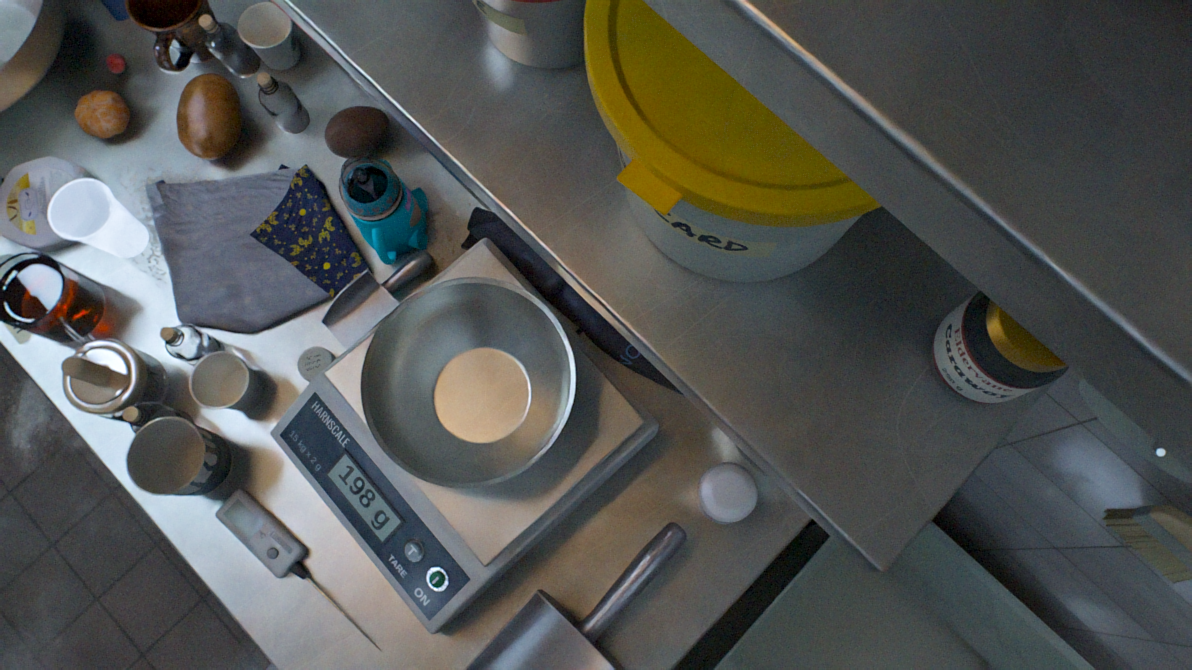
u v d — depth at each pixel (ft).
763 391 1.798
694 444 3.246
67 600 5.903
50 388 3.320
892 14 0.636
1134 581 3.190
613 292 1.853
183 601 5.895
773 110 0.712
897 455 1.763
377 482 2.967
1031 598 4.217
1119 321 0.582
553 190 1.913
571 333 3.065
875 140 0.634
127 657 5.809
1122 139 0.610
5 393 6.262
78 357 2.899
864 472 1.755
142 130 3.587
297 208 3.474
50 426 6.200
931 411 1.784
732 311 1.841
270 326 3.373
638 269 1.866
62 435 6.183
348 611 3.108
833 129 0.665
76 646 5.829
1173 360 0.573
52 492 6.084
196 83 3.397
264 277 3.342
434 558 2.911
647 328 1.833
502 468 2.792
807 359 1.814
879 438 1.771
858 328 1.829
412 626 3.094
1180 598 3.008
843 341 1.823
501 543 2.831
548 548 3.157
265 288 3.328
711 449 3.241
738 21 0.655
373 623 3.098
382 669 3.059
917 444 1.768
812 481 1.751
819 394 1.795
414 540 2.917
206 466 2.953
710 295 1.850
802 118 0.688
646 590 3.118
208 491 3.102
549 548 3.157
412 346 2.898
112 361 3.061
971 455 1.761
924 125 0.614
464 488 2.600
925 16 0.636
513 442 2.875
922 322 1.831
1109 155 0.607
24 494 6.082
